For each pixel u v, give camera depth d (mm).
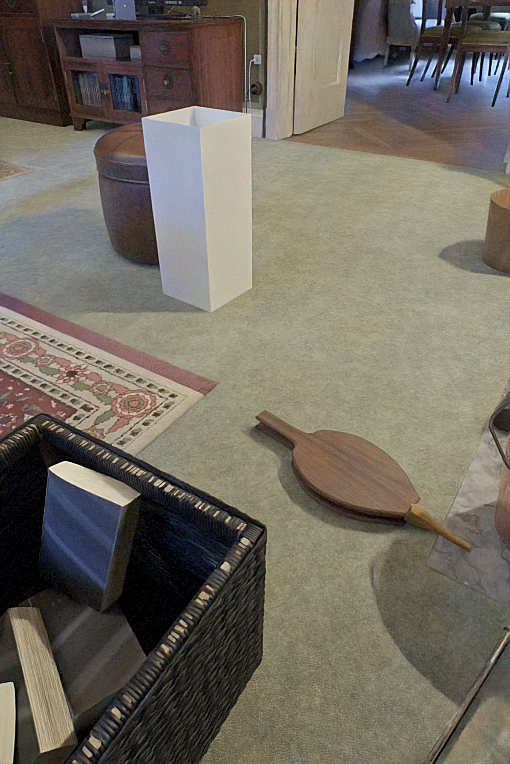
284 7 2820
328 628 775
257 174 2633
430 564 855
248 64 3081
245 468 1033
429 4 5775
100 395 1209
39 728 528
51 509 649
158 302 1578
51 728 533
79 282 1689
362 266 1766
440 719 678
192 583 737
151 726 458
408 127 3459
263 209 2222
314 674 724
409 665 732
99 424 1129
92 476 641
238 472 1025
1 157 2939
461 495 969
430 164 2750
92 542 639
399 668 729
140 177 1566
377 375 1275
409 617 788
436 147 3033
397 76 5352
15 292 1638
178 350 1369
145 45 2835
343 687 710
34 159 2899
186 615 484
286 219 2125
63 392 1219
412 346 1375
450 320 1479
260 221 2110
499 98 4290
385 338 1407
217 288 1507
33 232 2037
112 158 1572
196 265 1464
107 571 647
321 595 817
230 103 3088
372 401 1195
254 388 1238
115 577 666
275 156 2905
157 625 752
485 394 1212
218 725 652
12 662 586
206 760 645
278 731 669
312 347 1375
